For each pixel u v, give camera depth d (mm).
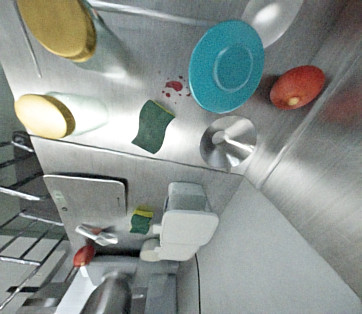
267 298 223
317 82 171
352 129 159
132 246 510
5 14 176
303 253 185
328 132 182
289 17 161
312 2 181
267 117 263
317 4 182
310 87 173
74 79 218
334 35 190
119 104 240
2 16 177
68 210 361
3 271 1459
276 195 242
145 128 239
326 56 195
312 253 175
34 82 218
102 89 227
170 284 507
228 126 236
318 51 209
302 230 189
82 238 468
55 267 1506
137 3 176
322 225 168
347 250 143
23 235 1802
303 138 214
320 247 166
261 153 287
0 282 1383
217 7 180
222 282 353
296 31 196
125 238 478
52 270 1466
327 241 161
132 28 188
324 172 178
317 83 171
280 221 228
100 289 454
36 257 1631
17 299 1311
